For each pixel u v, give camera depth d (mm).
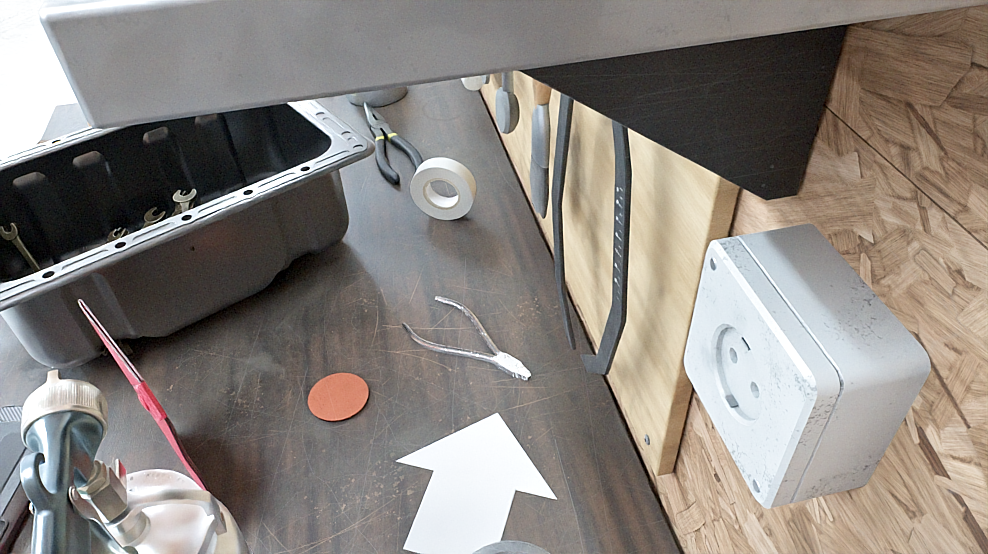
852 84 267
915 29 233
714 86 265
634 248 485
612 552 539
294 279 776
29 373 693
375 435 625
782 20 128
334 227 752
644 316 489
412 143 965
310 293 759
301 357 694
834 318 267
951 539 258
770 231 305
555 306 731
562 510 566
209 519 405
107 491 360
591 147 539
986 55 209
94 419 346
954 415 246
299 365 686
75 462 329
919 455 267
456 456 604
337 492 585
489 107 1027
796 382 256
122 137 779
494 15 116
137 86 111
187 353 703
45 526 293
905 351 254
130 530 381
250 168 887
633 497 572
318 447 618
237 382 674
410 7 112
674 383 456
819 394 248
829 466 284
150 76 110
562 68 247
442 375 671
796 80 272
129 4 104
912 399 263
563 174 514
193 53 110
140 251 606
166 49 108
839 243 291
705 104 270
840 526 327
